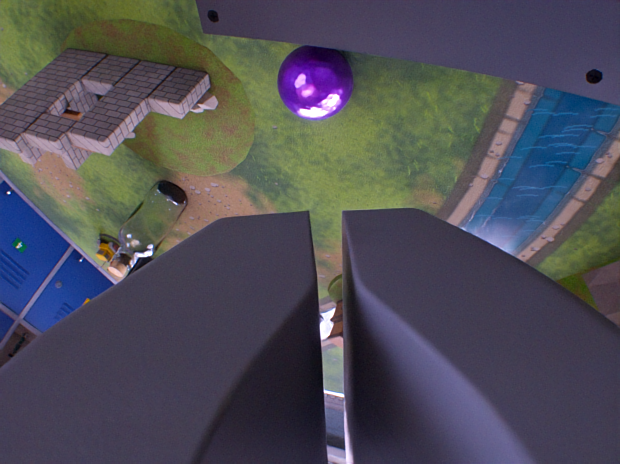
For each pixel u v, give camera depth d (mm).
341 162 316
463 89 235
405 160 293
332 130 295
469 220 315
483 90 231
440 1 132
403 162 295
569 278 320
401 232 59
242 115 309
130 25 277
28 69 357
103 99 270
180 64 289
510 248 322
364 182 324
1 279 1414
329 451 1405
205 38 269
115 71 288
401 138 279
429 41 145
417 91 247
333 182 337
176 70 288
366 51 157
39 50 331
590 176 245
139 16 271
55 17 295
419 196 315
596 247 287
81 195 520
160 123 347
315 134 304
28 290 1503
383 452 54
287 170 345
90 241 634
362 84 257
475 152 266
